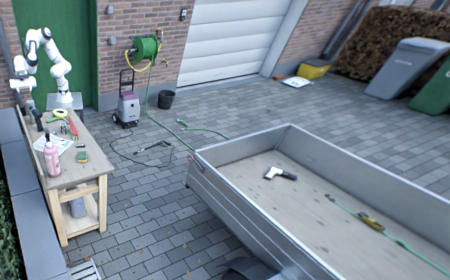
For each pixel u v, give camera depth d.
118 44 3.282
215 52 4.428
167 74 3.944
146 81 3.865
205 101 4.239
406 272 1.476
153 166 2.901
